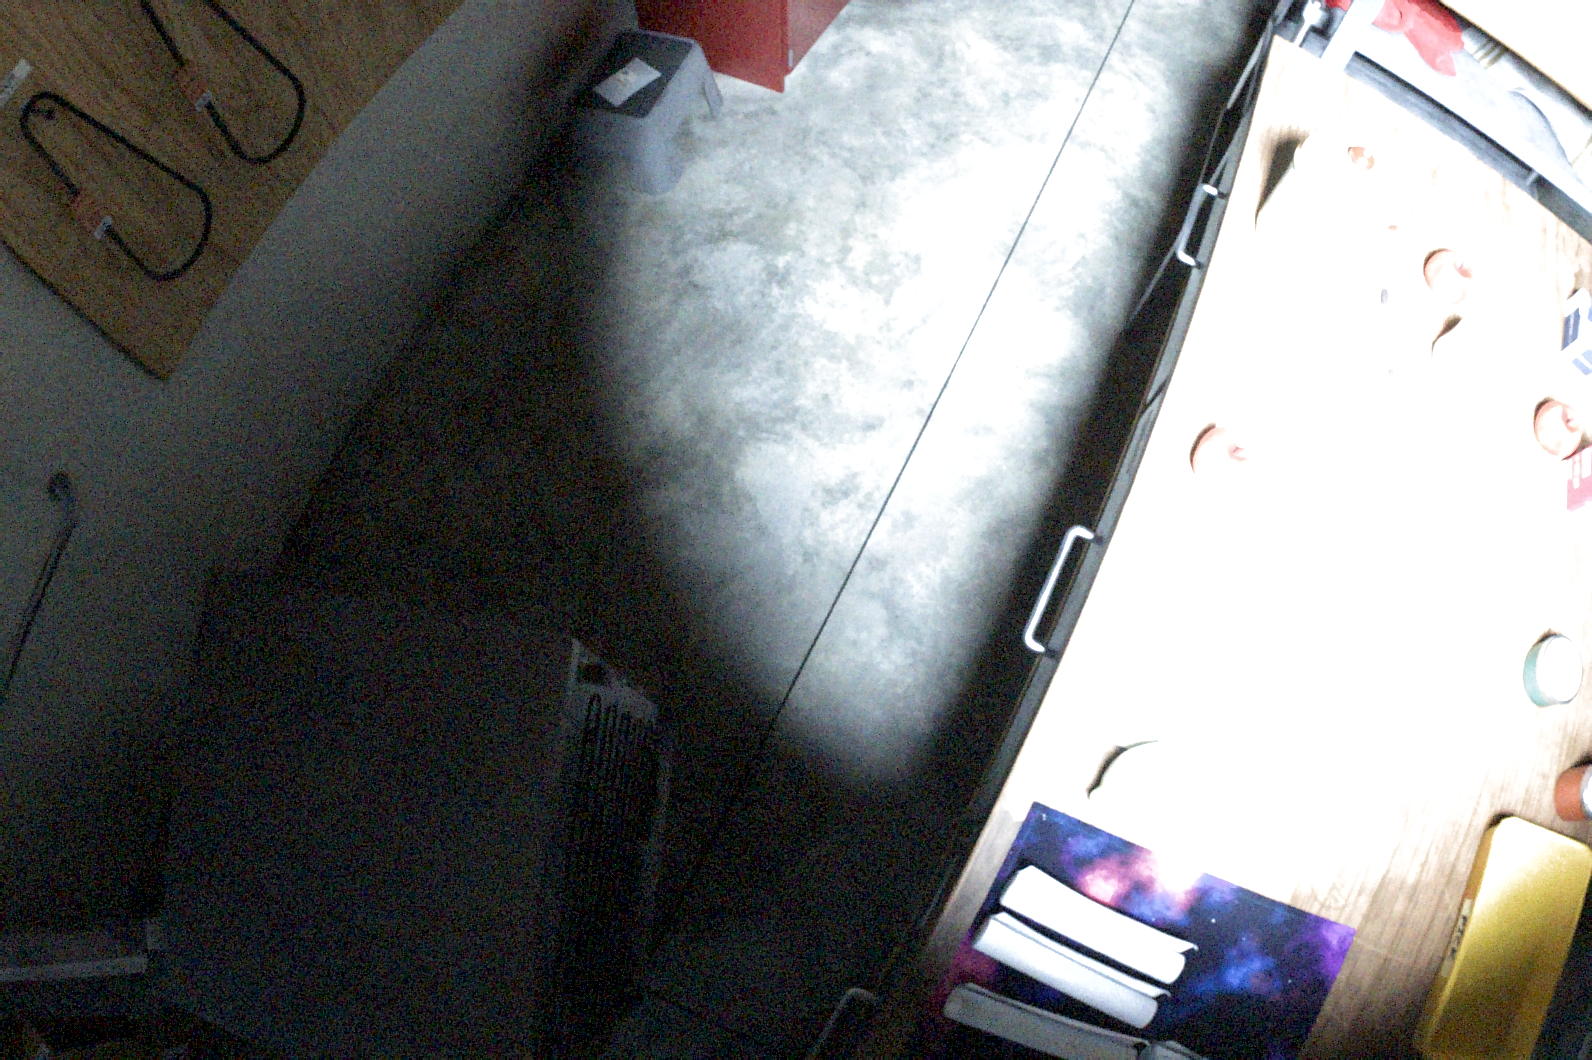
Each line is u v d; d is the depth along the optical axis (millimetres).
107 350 1078
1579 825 794
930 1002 753
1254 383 950
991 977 761
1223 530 897
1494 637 867
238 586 899
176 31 898
